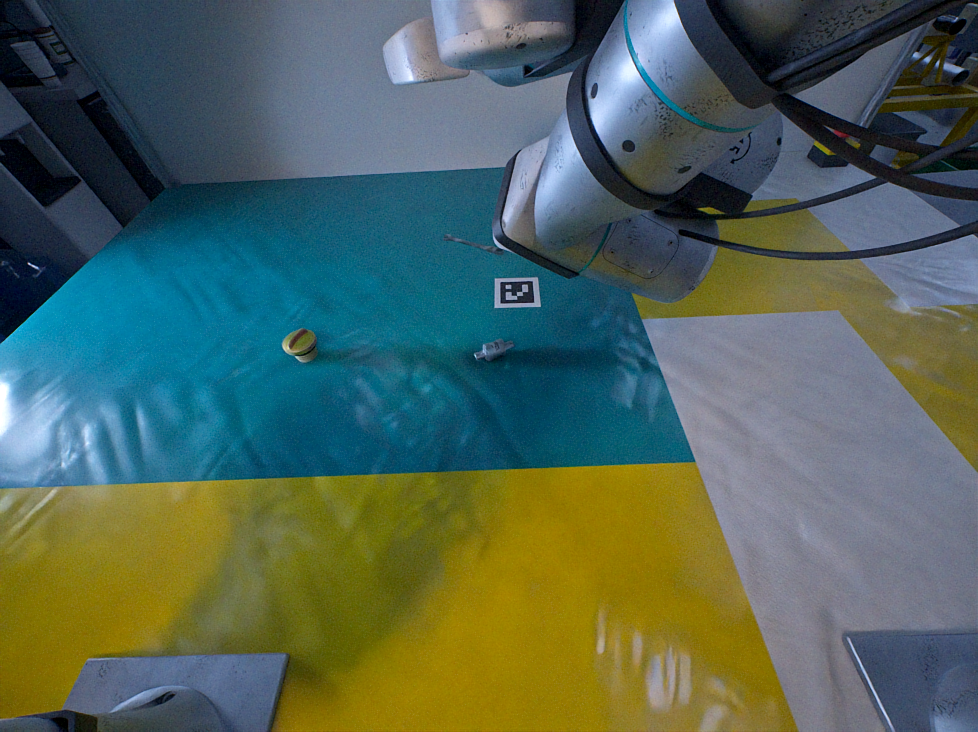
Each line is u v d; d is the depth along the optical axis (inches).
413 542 18.58
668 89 7.84
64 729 10.50
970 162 84.30
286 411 23.72
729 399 22.89
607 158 9.93
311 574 17.89
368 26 34.06
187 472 21.42
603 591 16.95
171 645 16.39
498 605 16.79
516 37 9.78
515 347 26.23
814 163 40.82
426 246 34.25
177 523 19.66
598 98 9.26
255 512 19.84
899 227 32.98
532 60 11.73
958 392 22.51
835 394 22.79
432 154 42.25
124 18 33.34
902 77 89.53
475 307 28.93
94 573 18.33
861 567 17.11
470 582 17.40
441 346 26.58
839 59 5.82
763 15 6.20
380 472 20.93
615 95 8.78
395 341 27.07
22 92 70.23
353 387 24.67
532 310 28.46
